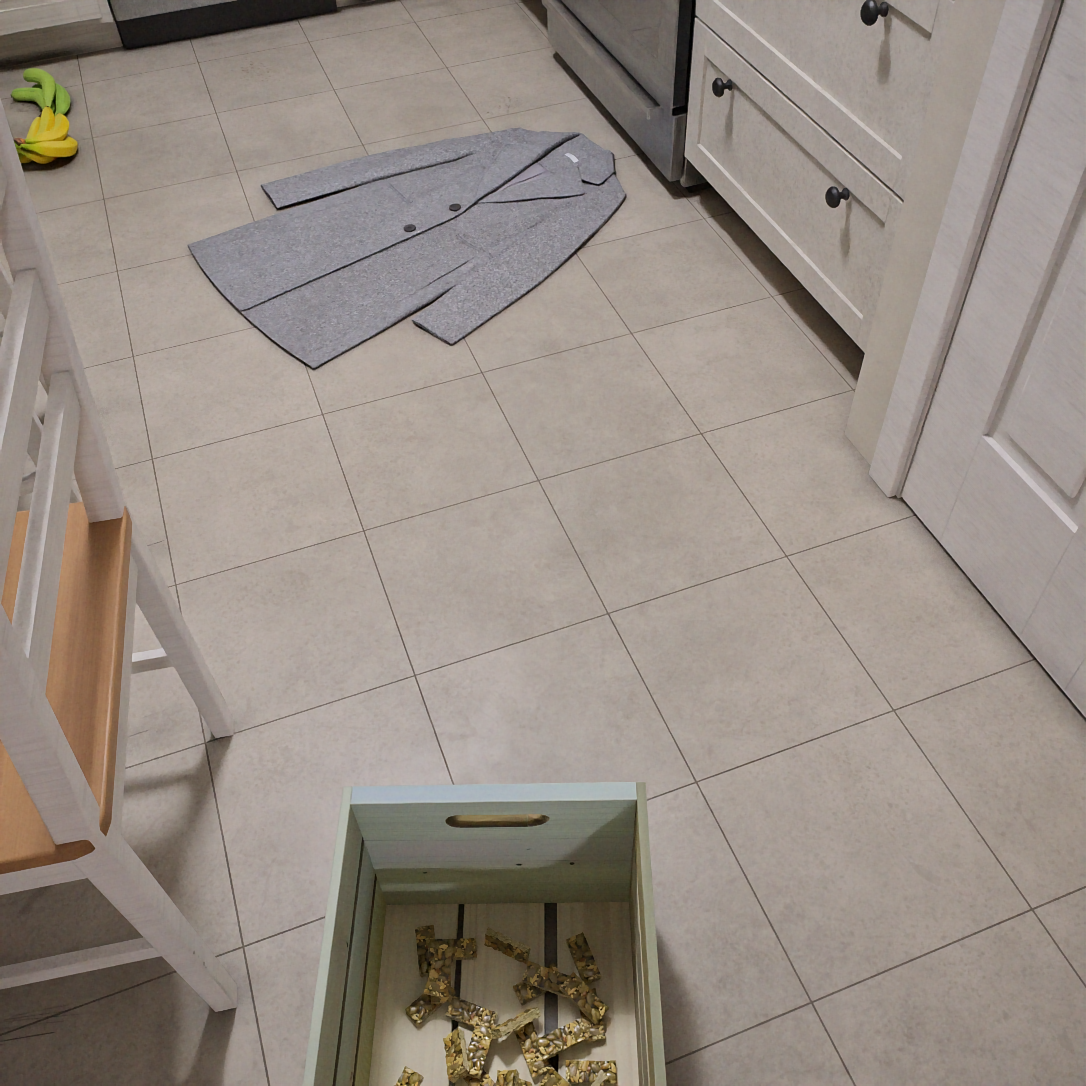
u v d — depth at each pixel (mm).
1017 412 1405
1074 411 1306
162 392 1966
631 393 1926
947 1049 1187
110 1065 1202
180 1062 1202
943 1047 1189
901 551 1663
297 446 1860
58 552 881
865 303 1761
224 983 1204
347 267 2196
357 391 1951
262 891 1331
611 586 1634
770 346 2002
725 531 1701
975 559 1583
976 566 1586
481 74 2760
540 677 1529
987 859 1331
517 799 1101
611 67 2340
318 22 2996
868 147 1618
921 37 1447
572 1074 1164
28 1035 1226
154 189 2434
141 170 2492
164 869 1354
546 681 1524
